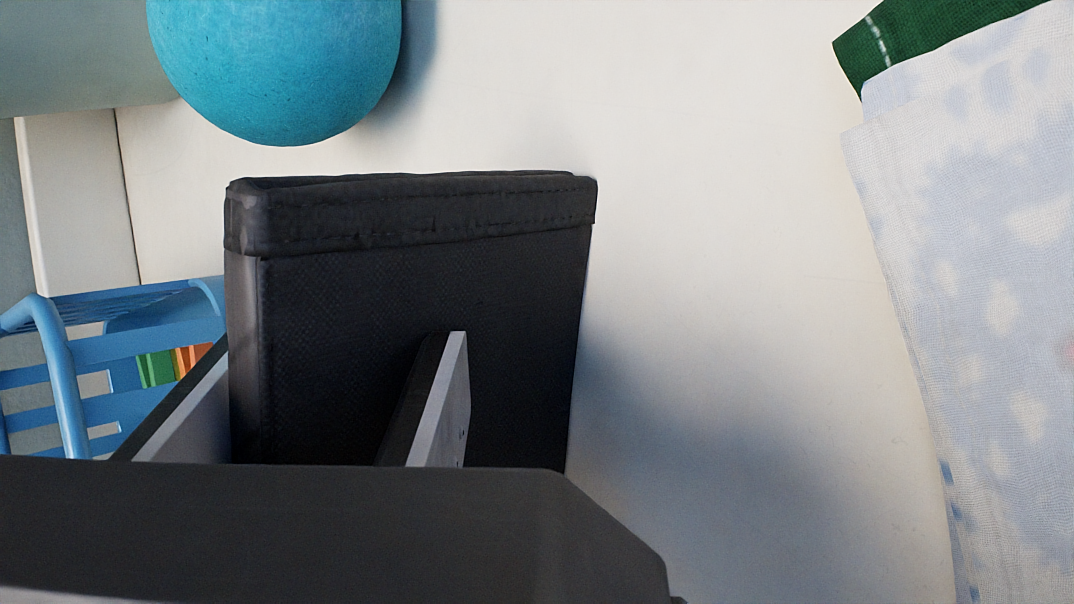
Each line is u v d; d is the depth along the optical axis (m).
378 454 0.122
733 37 0.163
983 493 0.132
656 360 0.188
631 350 0.193
